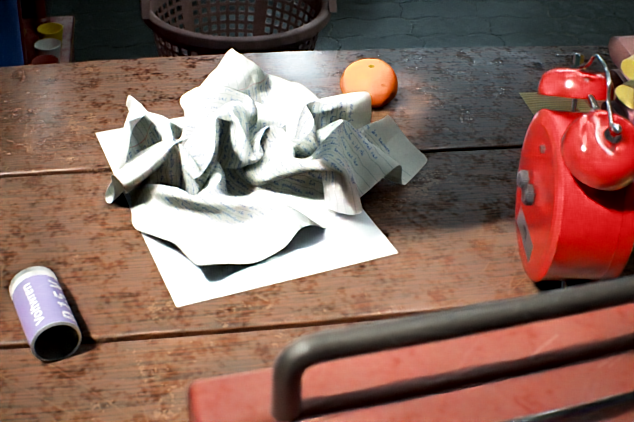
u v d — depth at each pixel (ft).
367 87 2.681
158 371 1.842
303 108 2.440
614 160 1.750
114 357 1.866
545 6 8.670
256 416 1.176
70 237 2.181
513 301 1.186
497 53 3.122
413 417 1.185
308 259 2.159
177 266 2.113
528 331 1.329
